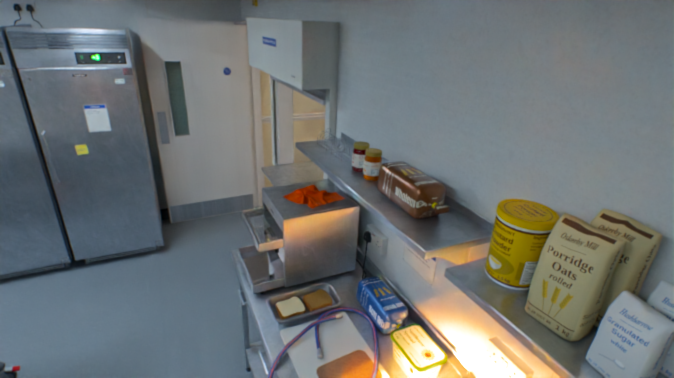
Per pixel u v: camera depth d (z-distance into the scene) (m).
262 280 1.832
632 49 0.779
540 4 0.942
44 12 3.126
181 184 3.987
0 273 3.055
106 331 2.703
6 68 2.577
